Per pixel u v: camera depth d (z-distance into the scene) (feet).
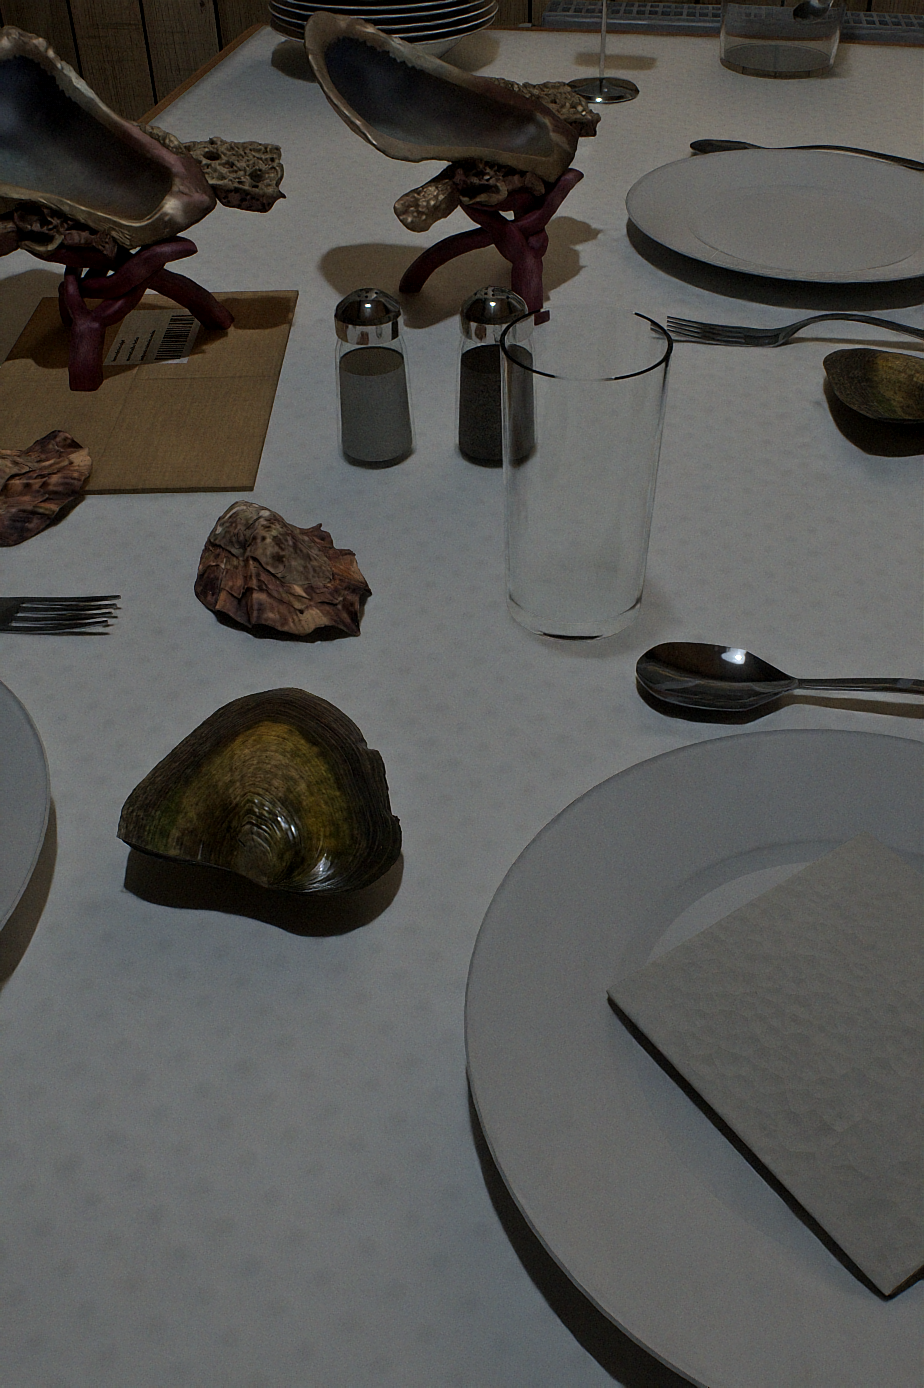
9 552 1.962
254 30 4.410
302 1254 1.120
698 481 2.082
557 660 1.741
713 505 2.027
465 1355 1.051
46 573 1.917
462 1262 1.112
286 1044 1.286
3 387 2.357
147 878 1.457
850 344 2.455
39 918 1.414
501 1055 1.202
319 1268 1.110
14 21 5.161
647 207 2.866
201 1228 1.139
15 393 2.338
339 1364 1.046
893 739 1.511
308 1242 1.128
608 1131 1.166
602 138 3.419
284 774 1.440
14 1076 1.261
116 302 2.291
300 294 2.668
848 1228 1.086
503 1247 1.122
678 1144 1.174
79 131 2.329
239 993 1.335
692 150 3.337
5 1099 1.241
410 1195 1.161
